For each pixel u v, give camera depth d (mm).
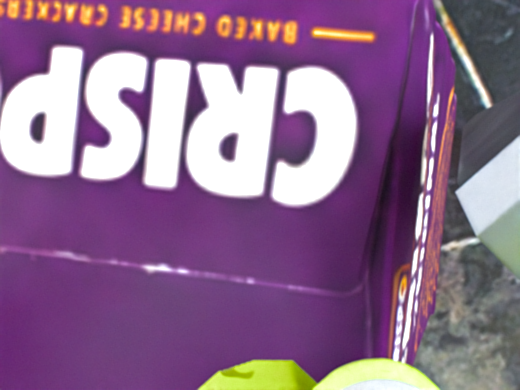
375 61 174
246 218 175
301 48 175
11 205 180
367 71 174
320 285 174
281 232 175
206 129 176
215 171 176
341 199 173
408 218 176
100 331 179
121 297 178
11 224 180
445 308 383
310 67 175
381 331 174
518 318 381
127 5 178
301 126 175
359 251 173
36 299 180
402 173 175
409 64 175
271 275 175
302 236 174
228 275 176
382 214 175
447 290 383
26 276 180
